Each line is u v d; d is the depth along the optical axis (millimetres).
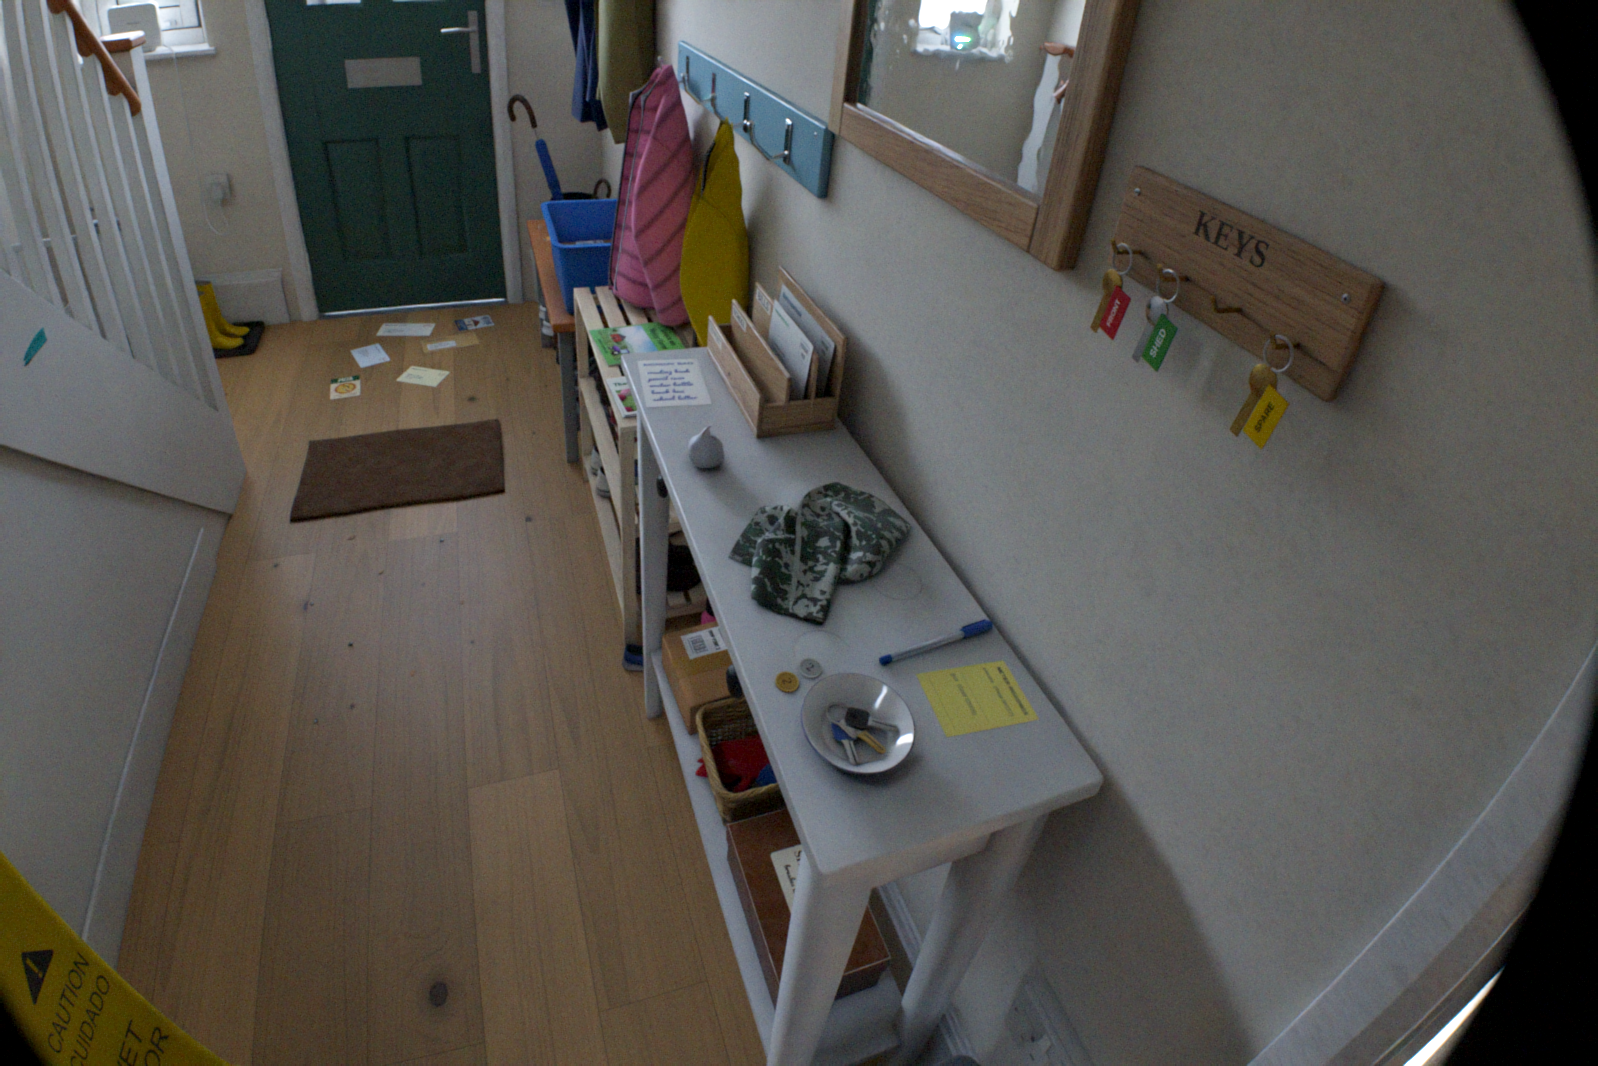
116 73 1546
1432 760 430
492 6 2814
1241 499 563
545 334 2848
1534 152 335
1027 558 825
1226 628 586
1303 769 525
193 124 2676
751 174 1518
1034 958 873
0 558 1054
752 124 1238
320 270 3107
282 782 1513
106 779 1288
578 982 1272
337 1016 1180
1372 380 455
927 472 1004
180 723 1591
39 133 1228
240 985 1193
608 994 1260
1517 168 348
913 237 974
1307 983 522
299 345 2998
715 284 1550
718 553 926
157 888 1300
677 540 2073
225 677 1705
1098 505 714
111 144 1546
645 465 1363
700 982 1289
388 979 1239
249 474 2316
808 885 729
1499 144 356
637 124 1871
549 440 2581
